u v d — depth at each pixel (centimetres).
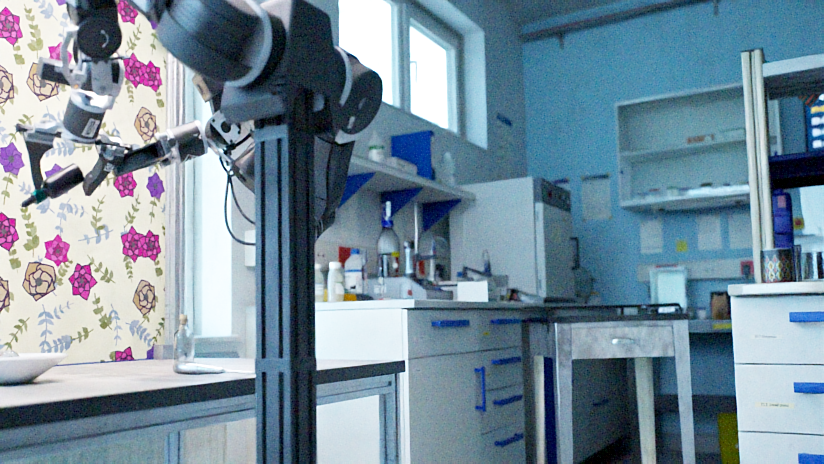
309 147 105.3
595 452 437.2
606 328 262.8
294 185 102.7
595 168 548.5
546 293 395.8
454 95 510.7
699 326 442.3
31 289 175.2
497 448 309.4
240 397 124.6
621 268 534.4
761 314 184.9
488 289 307.3
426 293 295.1
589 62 555.7
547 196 408.2
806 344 179.5
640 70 535.9
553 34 564.1
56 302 179.8
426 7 473.0
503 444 304.8
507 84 549.7
